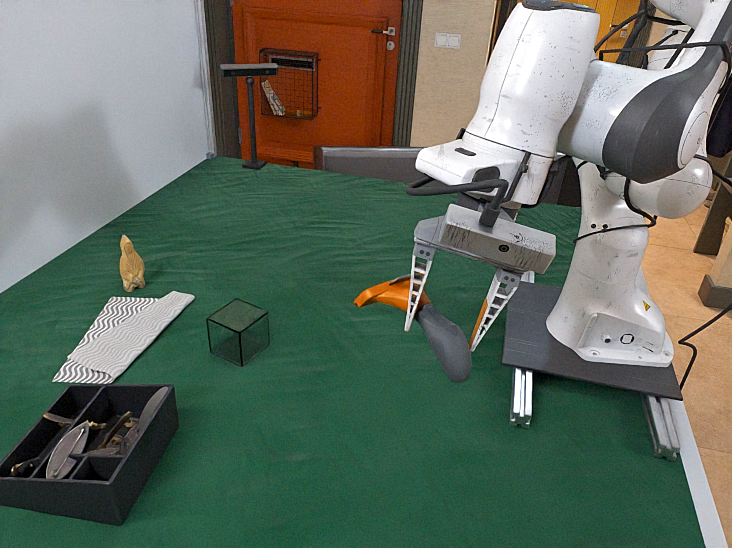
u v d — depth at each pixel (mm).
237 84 3952
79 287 1199
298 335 1092
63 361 998
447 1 3236
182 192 1644
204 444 853
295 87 3872
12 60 1099
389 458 846
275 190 1687
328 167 2835
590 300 993
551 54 481
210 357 1025
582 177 961
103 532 724
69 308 1133
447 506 779
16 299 1151
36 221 1227
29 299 1153
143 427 765
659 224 3756
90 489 697
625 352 1017
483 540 738
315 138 4020
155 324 1080
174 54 1612
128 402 868
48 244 1272
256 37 3773
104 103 1369
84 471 728
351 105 3843
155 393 839
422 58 3419
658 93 494
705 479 843
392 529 746
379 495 790
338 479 810
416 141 3679
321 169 2530
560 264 1378
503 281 576
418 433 891
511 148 507
